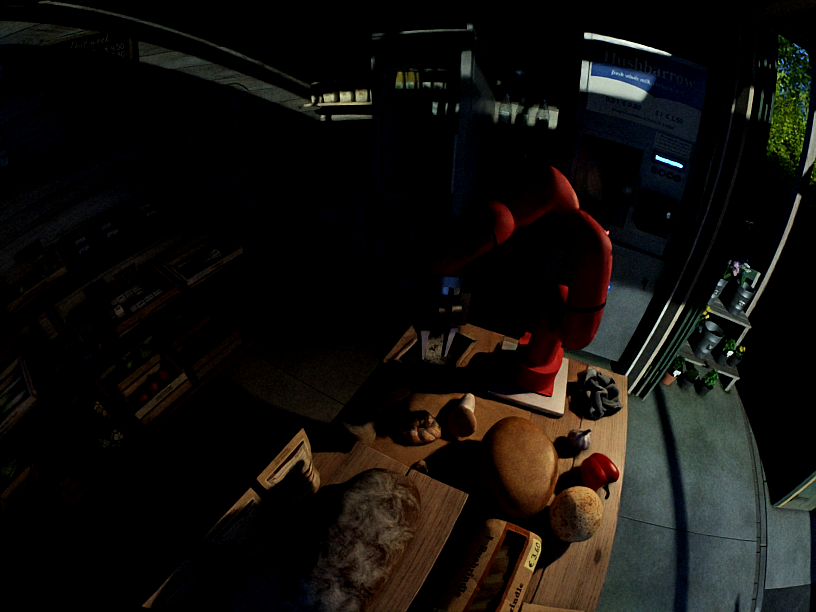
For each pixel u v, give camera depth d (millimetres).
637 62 966
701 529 874
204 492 1229
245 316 2095
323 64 2280
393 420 741
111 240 1206
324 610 235
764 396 1279
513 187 529
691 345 1752
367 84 2116
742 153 768
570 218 506
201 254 1626
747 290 1477
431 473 613
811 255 966
